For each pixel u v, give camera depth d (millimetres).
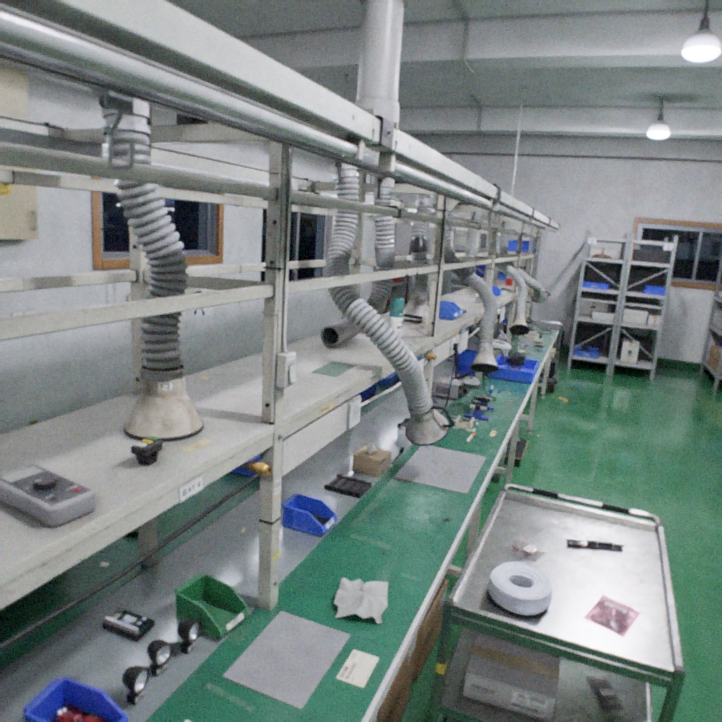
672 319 8596
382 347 1828
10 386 3625
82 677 1167
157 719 1080
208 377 1676
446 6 4066
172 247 1146
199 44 592
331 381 1721
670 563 3209
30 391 3772
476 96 6685
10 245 3482
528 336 5580
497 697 1524
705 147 7924
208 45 605
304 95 809
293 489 2123
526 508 2082
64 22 480
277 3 4208
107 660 1222
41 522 826
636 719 1499
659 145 8154
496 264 4899
